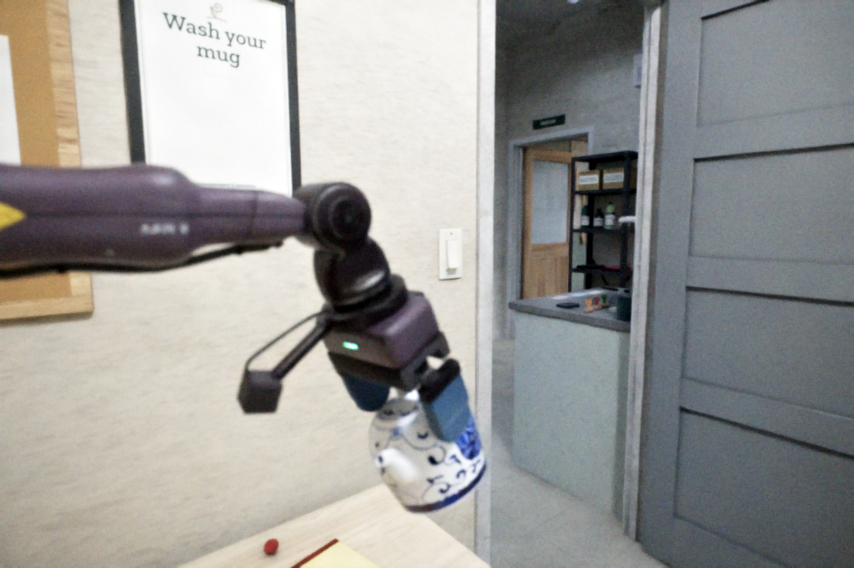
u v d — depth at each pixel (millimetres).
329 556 764
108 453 723
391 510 896
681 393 1692
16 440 655
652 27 1707
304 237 336
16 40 609
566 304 2327
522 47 4760
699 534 1681
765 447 1516
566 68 4384
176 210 267
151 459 760
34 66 622
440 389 358
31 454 666
